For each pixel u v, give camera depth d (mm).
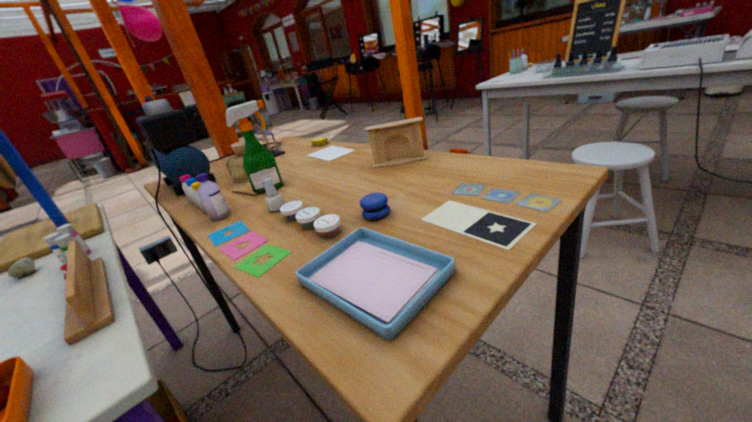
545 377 1036
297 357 1296
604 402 941
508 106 4402
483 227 483
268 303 427
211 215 717
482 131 3596
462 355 319
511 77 1903
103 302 556
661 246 1454
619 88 1451
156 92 10203
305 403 1114
